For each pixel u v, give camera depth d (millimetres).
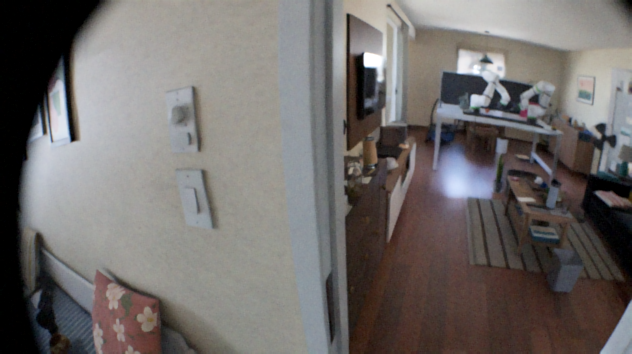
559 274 1931
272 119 422
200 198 518
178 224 578
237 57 386
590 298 1893
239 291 615
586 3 1788
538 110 3566
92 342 883
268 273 565
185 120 449
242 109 425
